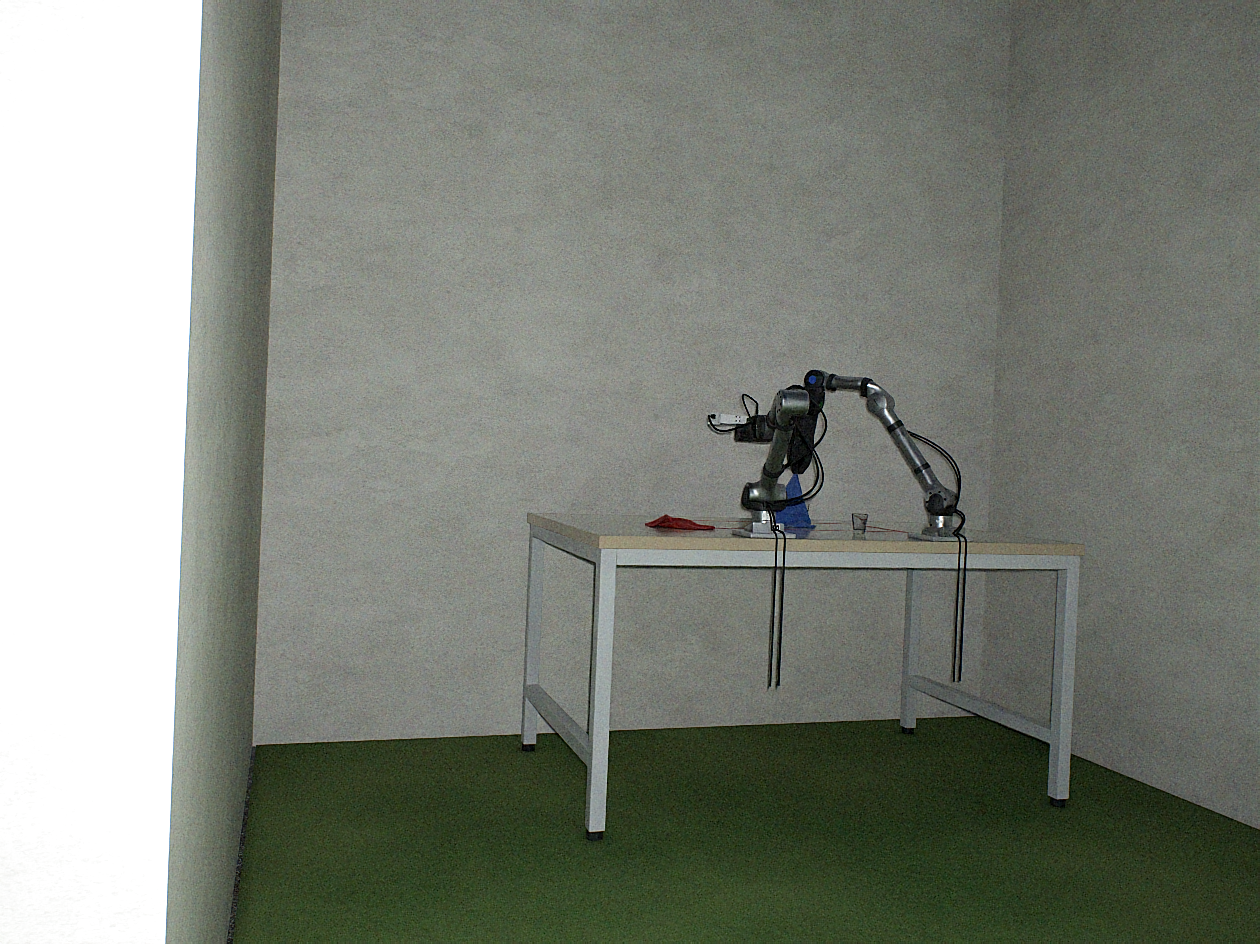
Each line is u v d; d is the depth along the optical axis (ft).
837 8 13.382
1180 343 11.246
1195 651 10.908
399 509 11.867
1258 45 10.466
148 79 2.890
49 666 2.848
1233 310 10.625
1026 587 13.436
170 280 2.918
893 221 13.693
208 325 3.573
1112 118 12.320
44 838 2.854
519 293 12.227
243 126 5.142
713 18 12.878
